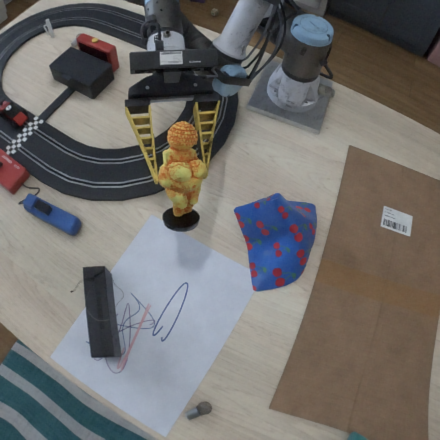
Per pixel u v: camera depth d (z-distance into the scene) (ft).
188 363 1.667
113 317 1.703
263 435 1.443
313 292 1.928
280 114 2.643
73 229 1.985
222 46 1.891
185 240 2.088
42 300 1.785
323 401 1.544
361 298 1.906
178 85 1.759
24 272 1.868
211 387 1.595
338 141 2.594
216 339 1.757
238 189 2.314
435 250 2.091
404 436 1.433
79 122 2.545
